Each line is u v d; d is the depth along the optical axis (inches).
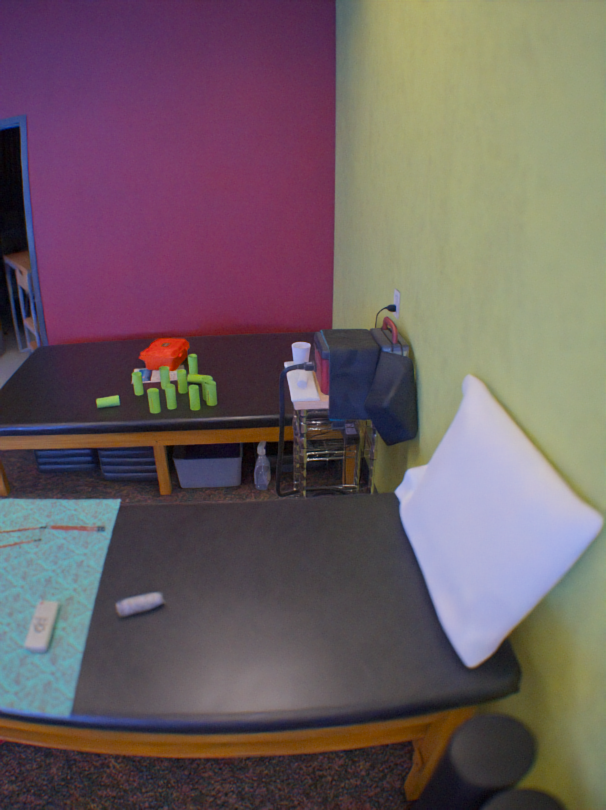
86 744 46.05
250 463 122.18
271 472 118.27
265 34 115.49
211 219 137.46
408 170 73.73
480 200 51.01
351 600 47.02
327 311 152.50
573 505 34.76
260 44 116.72
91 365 124.94
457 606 41.20
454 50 50.50
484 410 48.58
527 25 34.61
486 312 52.58
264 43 116.68
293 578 49.72
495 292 50.06
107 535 54.47
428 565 47.64
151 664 39.67
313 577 49.84
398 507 59.72
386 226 88.97
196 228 138.12
